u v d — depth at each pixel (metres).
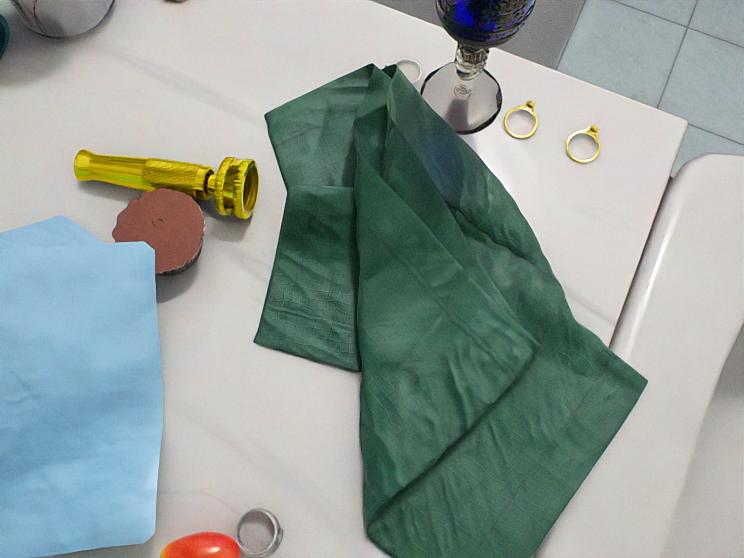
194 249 0.420
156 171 0.434
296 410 0.415
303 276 0.436
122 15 0.495
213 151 0.464
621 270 0.438
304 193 0.420
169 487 0.403
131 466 0.398
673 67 1.442
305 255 0.437
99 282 0.396
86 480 0.399
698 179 0.455
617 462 0.405
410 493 0.398
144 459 0.399
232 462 0.407
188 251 0.420
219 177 0.422
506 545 0.390
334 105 0.469
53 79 0.481
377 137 0.447
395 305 0.417
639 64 1.444
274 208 0.452
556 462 0.401
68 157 0.464
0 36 0.475
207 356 0.425
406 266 0.420
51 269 0.385
